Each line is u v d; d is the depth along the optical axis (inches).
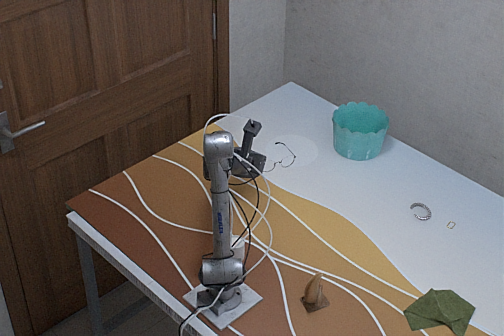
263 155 95.32
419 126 114.51
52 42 96.91
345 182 100.31
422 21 105.72
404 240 92.11
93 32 100.45
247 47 123.26
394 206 96.81
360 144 101.82
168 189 98.73
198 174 101.16
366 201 97.47
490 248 91.30
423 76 109.78
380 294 85.43
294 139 107.41
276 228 93.38
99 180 114.54
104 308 126.24
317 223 94.18
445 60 105.65
